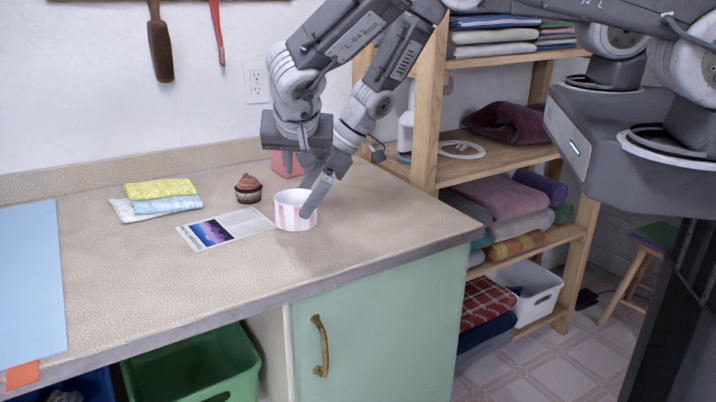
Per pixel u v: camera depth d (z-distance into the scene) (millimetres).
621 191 565
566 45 1411
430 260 998
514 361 1881
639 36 795
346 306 916
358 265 859
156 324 704
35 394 1077
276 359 972
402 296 993
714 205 541
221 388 939
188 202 1047
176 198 1059
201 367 1187
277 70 592
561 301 1989
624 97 792
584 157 617
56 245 902
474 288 1685
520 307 1794
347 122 908
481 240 1486
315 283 817
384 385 1073
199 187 1183
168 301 756
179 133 1243
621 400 1041
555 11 499
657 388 885
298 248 912
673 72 490
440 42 1108
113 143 1167
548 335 2024
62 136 1104
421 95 1184
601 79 858
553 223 1852
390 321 1002
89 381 1133
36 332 679
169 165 1239
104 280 807
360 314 945
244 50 1253
